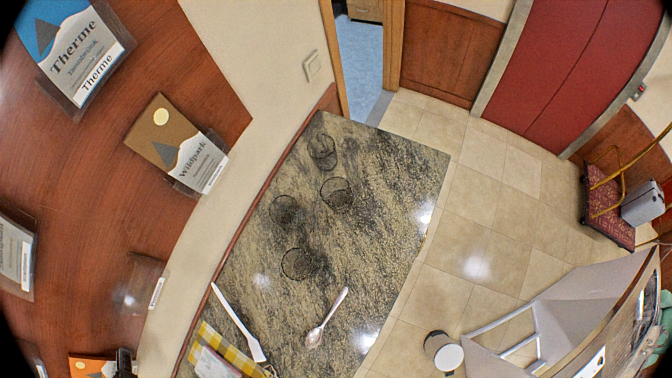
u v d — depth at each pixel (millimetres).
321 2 531
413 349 1128
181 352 475
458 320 1160
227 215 575
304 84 675
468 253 1327
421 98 1882
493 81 1336
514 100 1369
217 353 485
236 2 324
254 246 616
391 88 1920
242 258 605
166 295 415
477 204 1449
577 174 1381
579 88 886
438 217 1456
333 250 588
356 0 2217
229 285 574
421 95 1896
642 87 409
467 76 1495
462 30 1182
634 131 673
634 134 686
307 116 774
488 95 1469
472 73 1445
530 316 1049
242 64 426
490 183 1495
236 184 569
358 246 584
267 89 536
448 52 1402
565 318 733
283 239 615
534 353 910
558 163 1458
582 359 283
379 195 634
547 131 1373
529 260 1218
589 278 763
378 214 612
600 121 896
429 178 635
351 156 695
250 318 530
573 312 675
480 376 784
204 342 501
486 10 955
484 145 1625
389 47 1512
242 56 414
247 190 623
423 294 1269
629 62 404
